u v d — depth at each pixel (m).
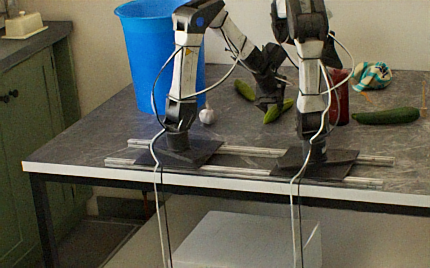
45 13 3.742
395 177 2.325
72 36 3.740
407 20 3.073
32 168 2.642
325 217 3.349
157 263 3.130
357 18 3.135
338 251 3.103
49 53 3.600
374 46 3.151
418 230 3.195
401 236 3.165
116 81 3.751
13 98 3.372
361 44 3.166
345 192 2.291
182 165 2.449
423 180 2.294
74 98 3.828
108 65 3.735
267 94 2.719
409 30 3.083
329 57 2.535
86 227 3.947
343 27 3.166
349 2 3.124
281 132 2.687
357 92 2.965
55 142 2.767
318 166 2.364
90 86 3.804
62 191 3.771
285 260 2.746
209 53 3.400
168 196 3.884
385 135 2.597
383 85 2.979
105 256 3.685
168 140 2.511
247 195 2.415
